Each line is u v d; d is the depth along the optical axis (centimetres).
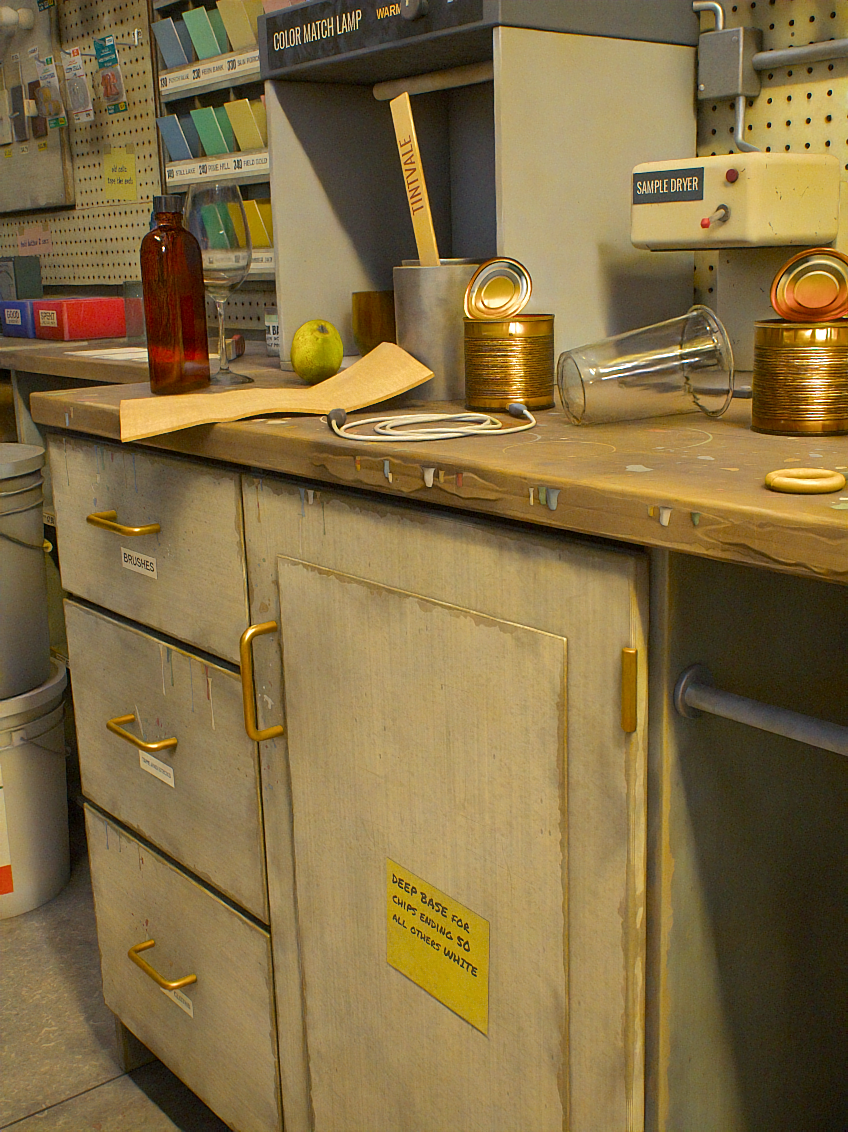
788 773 93.3
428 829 102.8
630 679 82.2
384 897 109.7
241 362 185.3
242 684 115.8
